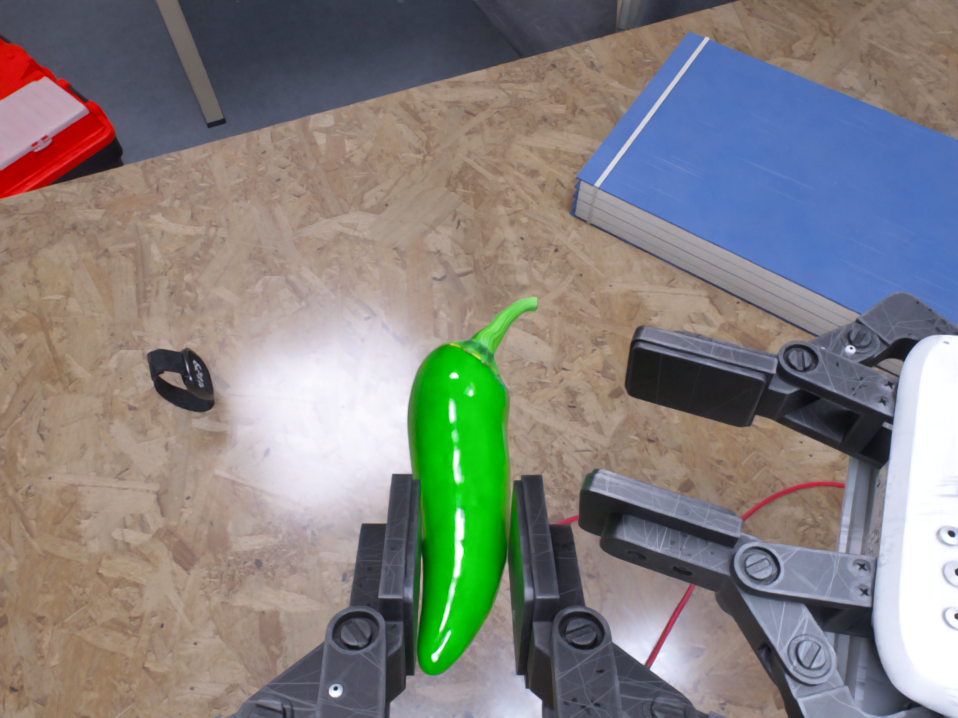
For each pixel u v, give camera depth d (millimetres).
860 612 173
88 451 563
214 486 551
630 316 628
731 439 574
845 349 211
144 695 482
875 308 221
